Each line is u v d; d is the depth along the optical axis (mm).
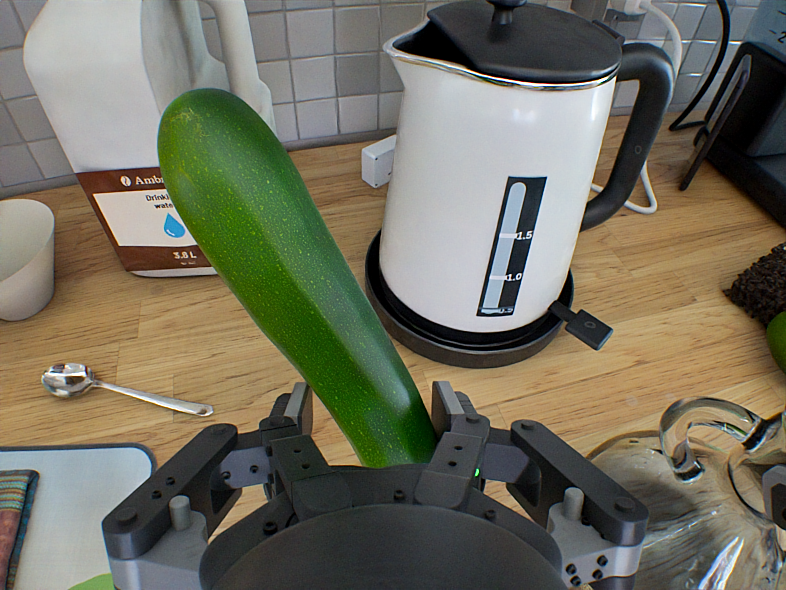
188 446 142
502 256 295
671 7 553
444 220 291
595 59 230
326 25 473
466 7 268
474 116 242
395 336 374
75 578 253
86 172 320
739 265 451
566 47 232
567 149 251
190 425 324
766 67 463
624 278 433
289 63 493
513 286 314
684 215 501
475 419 161
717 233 483
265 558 71
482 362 354
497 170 257
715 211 509
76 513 278
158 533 109
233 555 98
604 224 484
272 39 469
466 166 262
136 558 103
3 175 485
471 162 259
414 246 320
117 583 103
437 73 241
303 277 173
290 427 156
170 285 410
